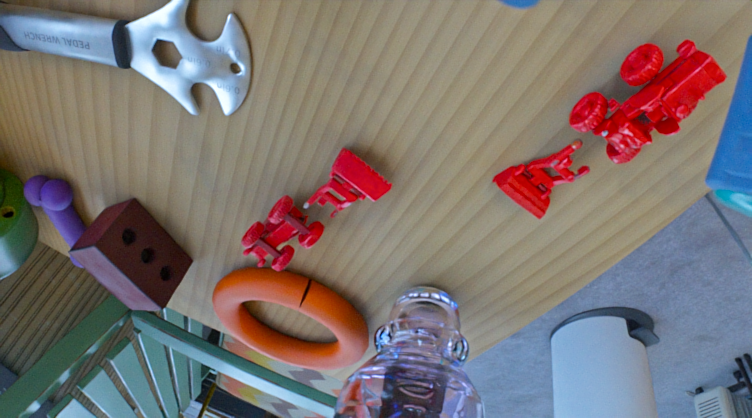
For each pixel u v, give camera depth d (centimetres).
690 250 98.8
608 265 21.7
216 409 164.4
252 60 18.0
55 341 75.0
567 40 14.1
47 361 45.6
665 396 160.1
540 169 18.0
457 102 17.2
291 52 17.3
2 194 27.9
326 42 16.6
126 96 21.3
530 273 23.7
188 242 30.5
